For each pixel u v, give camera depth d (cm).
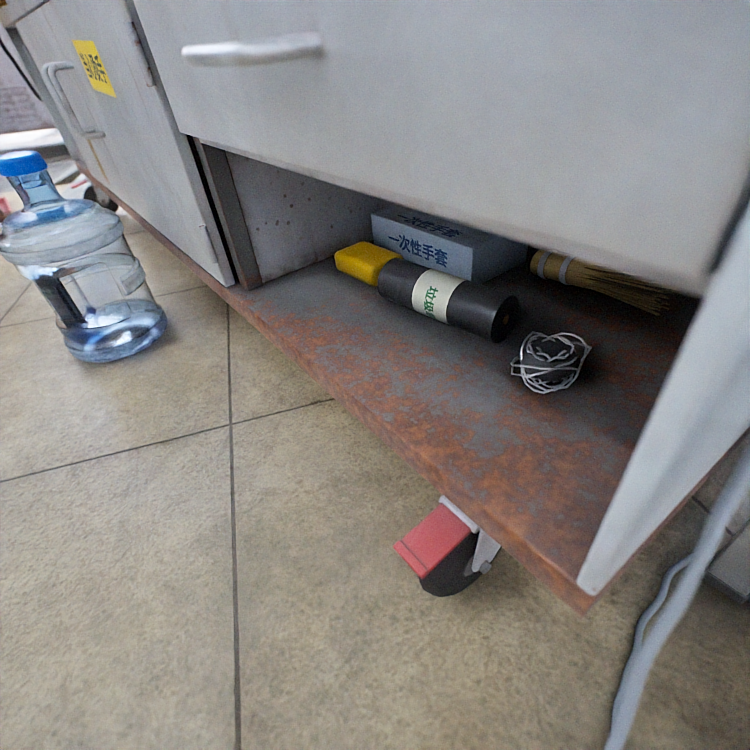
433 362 44.1
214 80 33.7
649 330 44.8
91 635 42.6
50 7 66.9
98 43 55.1
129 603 44.7
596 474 32.0
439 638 39.4
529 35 14.1
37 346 86.7
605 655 37.3
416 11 16.9
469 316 44.2
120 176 88.1
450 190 19.7
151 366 77.5
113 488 56.6
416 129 19.6
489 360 43.5
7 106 228.4
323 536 48.5
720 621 38.6
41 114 233.6
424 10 16.6
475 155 17.8
